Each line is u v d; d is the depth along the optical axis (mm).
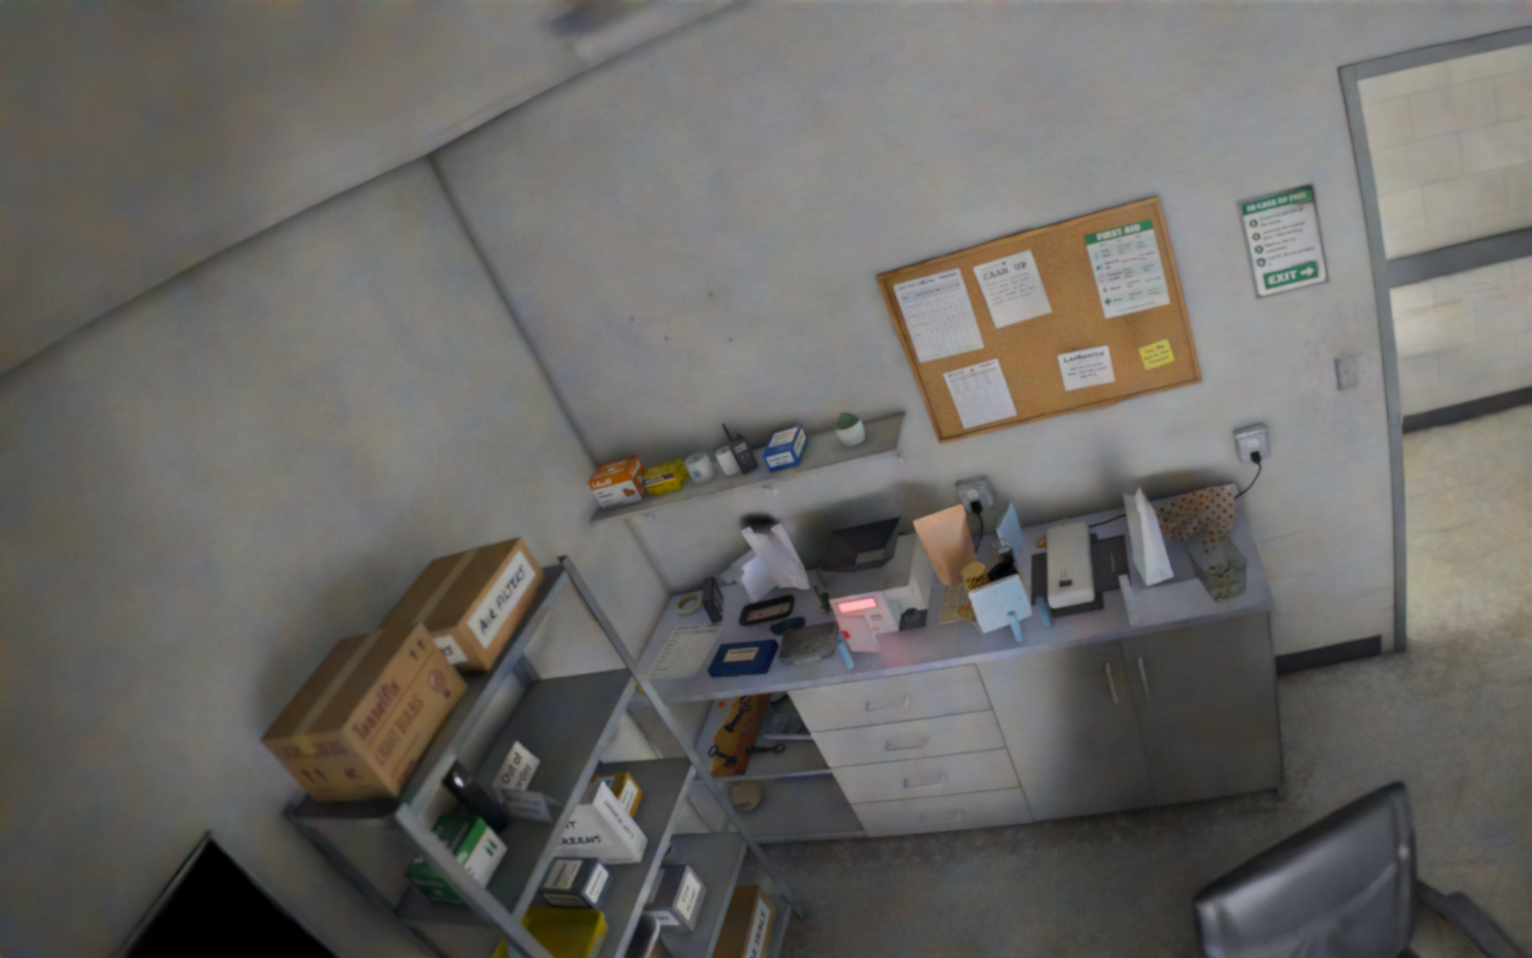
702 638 3141
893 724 2748
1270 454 2553
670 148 2518
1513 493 3169
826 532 3150
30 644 1352
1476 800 2244
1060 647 2432
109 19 311
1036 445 2777
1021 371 2641
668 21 1049
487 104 1950
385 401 2352
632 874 2314
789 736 3147
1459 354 3538
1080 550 2583
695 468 2929
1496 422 3562
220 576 1779
